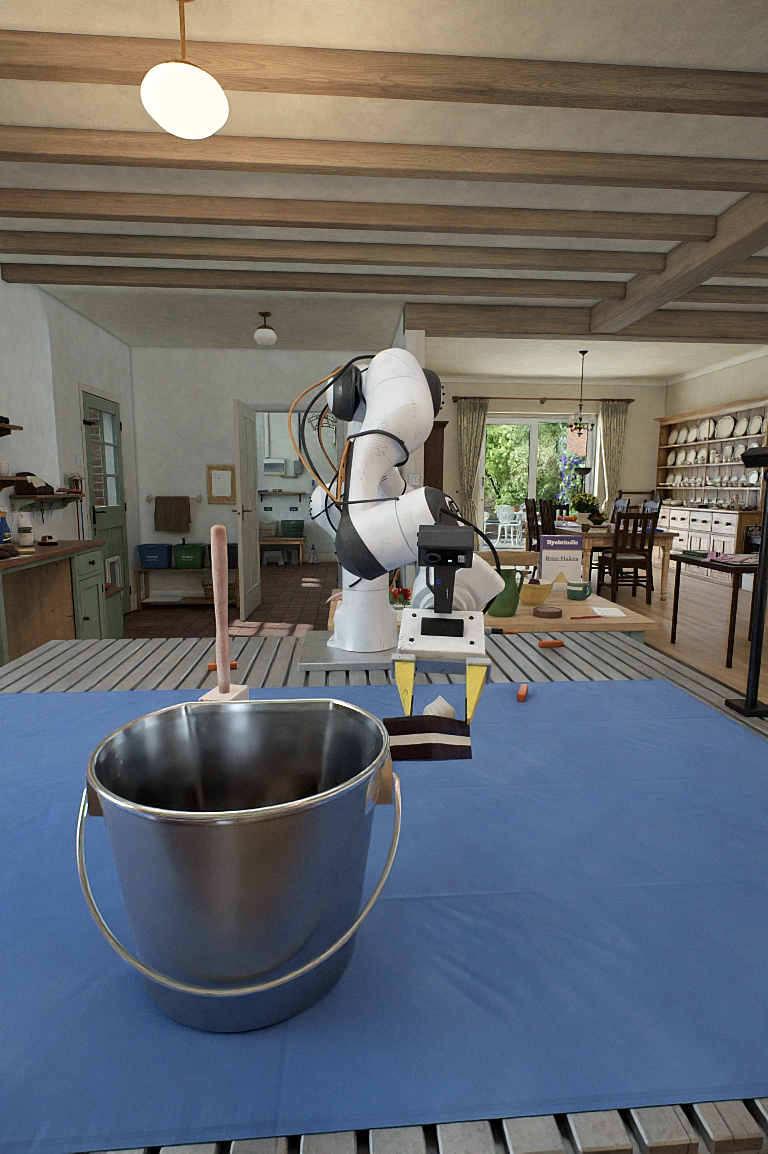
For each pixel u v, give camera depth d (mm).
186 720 586
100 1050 435
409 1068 423
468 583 816
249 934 422
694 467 9310
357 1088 408
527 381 9972
